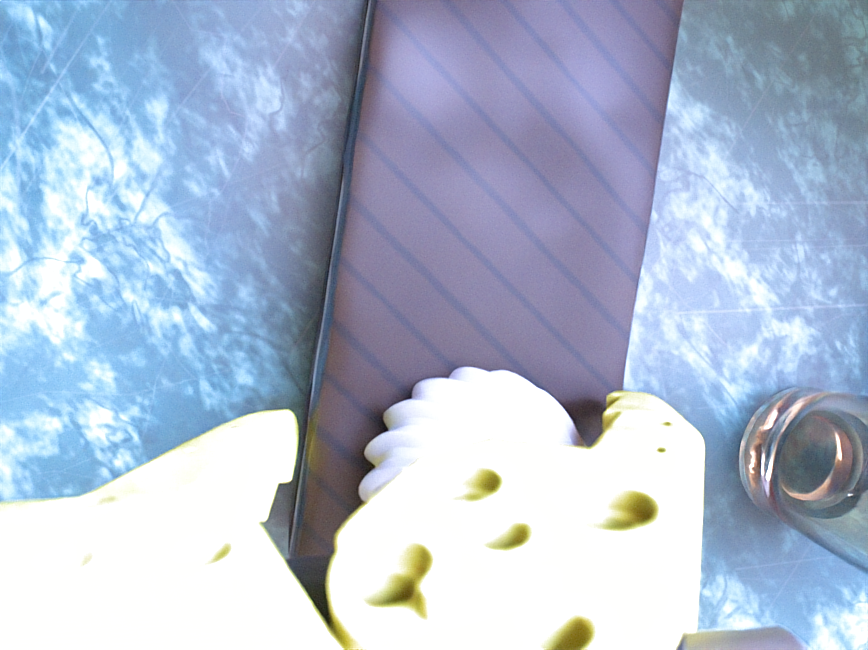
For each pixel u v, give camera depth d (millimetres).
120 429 151
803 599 186
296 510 136
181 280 151
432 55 117
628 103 124
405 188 117
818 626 188
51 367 147
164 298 151
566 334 125
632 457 57
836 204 179
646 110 124
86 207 147
